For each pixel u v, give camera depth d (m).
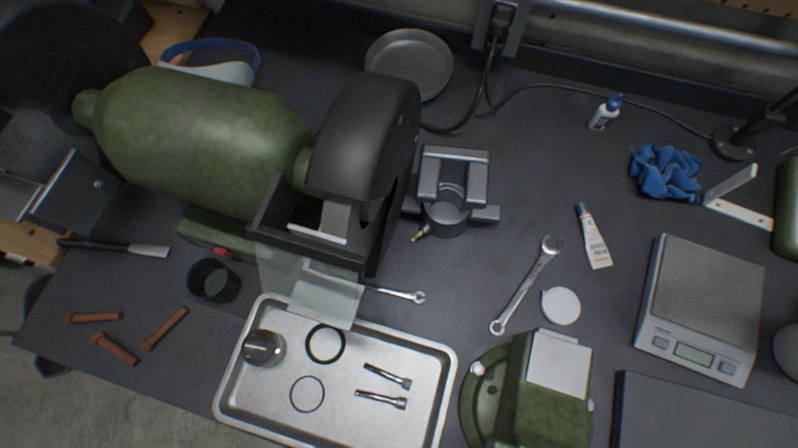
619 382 0.503
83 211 0.486
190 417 1.354
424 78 0.676
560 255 0.576
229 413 0.500
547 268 0.570
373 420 0.502
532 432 0.392
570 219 0.595
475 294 0.558
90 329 0.551
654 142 0.638
